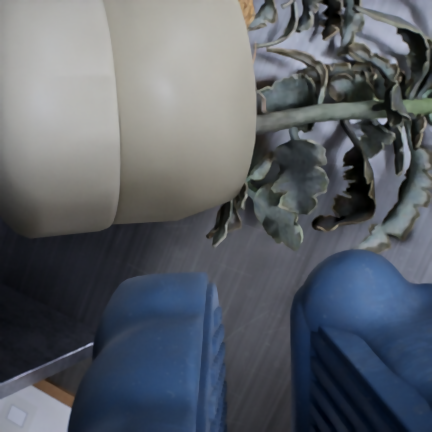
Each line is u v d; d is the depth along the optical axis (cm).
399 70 40.9
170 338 10.7
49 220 33.0
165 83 31.3
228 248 46.0
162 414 9.2
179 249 46.6
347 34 41.0
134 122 31.4
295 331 12.2
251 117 33.6
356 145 38.4
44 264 48.4
